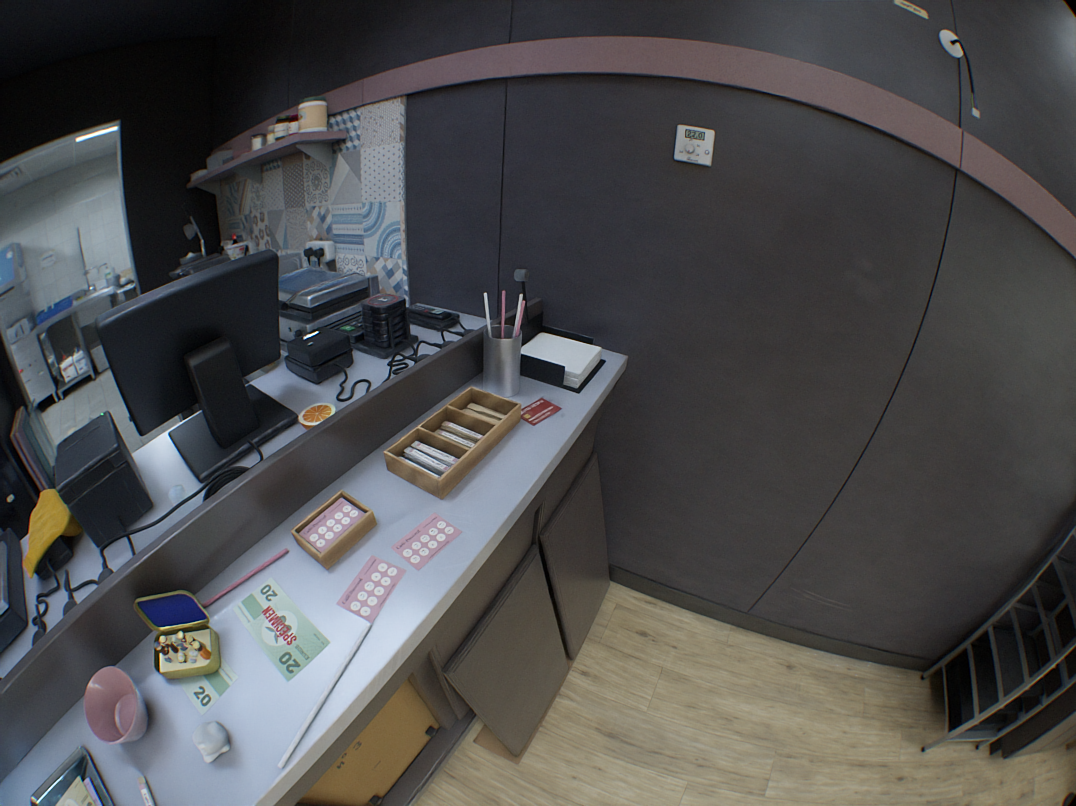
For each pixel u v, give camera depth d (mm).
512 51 719
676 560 1256
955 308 488
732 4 447
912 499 712
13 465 643
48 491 336
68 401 2135
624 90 682
